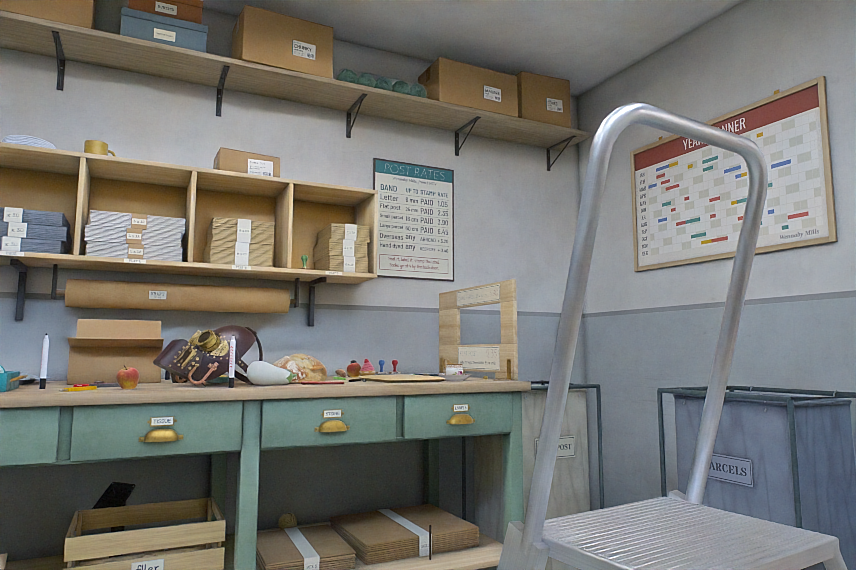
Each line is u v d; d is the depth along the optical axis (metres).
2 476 2.110
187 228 2.310
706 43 2.696
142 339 1.962
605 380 3.158
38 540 2.136
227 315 2.503
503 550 0.765
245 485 1.756
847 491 1.911
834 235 2.137
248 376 1.849
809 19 2.277
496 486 2.440
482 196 3.129
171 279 2.423
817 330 2.188
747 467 1.929
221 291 2.353
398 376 2.161
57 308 2.238
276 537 2.168
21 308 2.160
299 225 2.663
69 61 2.346
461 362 2.637
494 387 2.131
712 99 2.651
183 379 1.901
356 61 2.893
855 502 1.925
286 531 2.235
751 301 2.430
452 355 2.717
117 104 2.405
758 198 0.845
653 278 2.900
